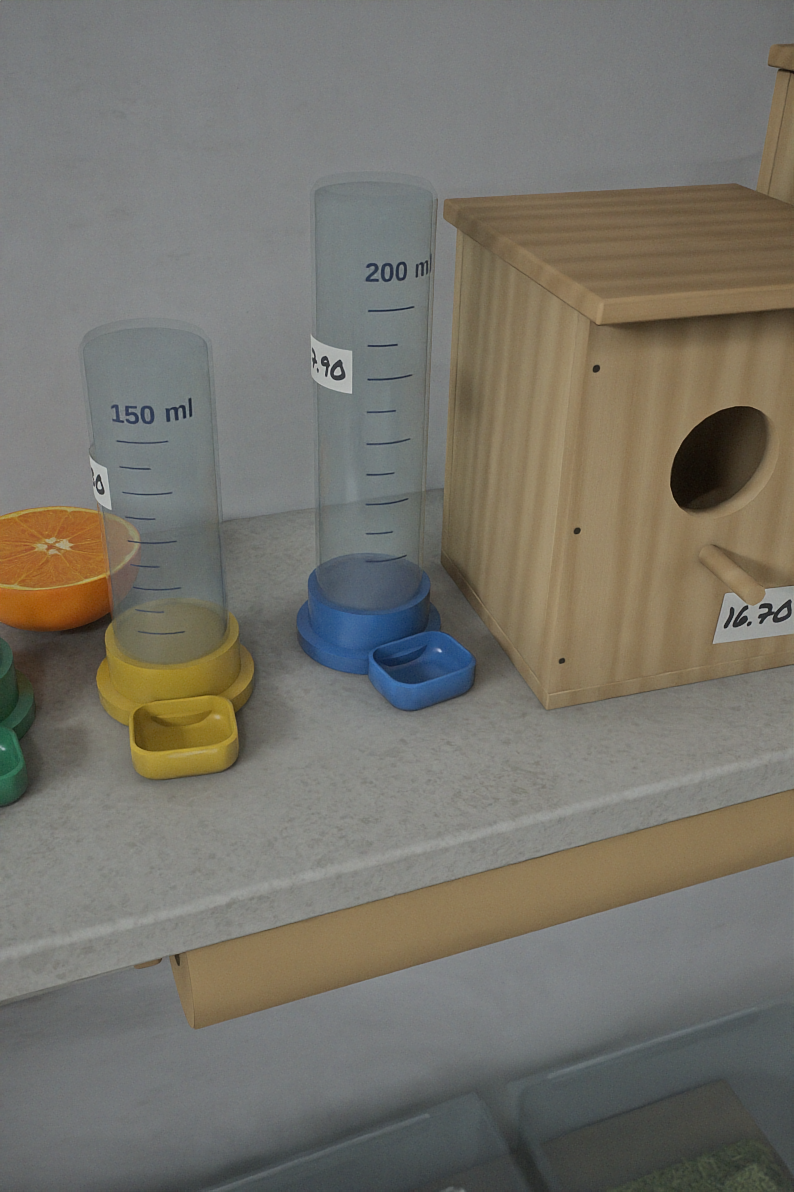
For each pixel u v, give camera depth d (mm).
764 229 404
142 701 411
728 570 397
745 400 383
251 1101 784
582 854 475
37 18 424
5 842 364
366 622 436
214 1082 761
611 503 388
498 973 812
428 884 375
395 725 418
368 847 365
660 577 411
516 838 379
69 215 462
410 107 489
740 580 391
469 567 484
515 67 496
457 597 495
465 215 417
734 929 892
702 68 527
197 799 382
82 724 415
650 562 406
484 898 463
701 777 399
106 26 433
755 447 460
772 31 531
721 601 426
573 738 414
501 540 445
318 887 357
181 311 497
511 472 426
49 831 368
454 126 500
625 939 846
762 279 351
